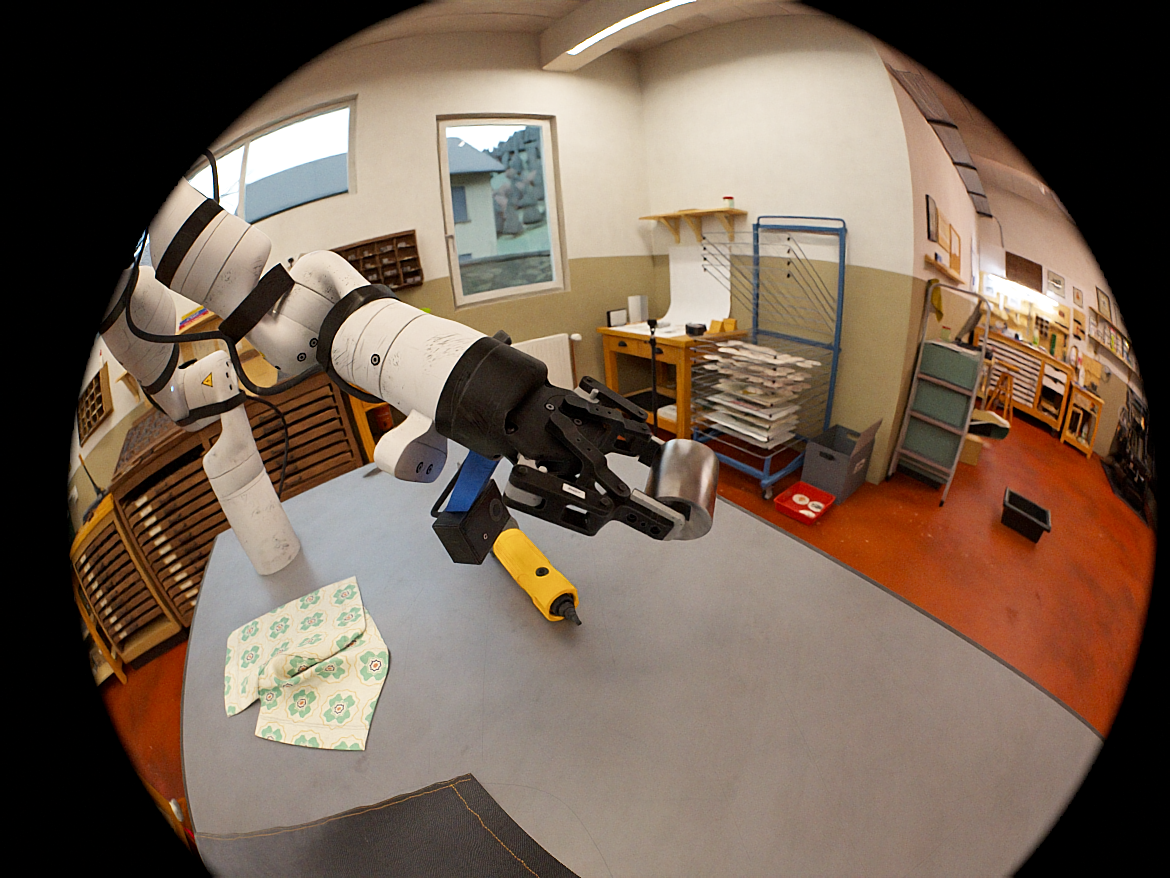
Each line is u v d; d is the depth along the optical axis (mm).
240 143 739
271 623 379
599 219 2465
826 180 1551
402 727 289
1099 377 2056
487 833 215
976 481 2162
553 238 2400
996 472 2251
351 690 314
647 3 760
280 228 1303
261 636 360
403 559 484
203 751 211
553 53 1390
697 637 363
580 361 2940
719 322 2368
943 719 241
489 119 1677
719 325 2370
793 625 361
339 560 486
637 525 249
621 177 2371
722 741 273
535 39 1344
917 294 1607
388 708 304
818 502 2082
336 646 344
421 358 222
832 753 247
